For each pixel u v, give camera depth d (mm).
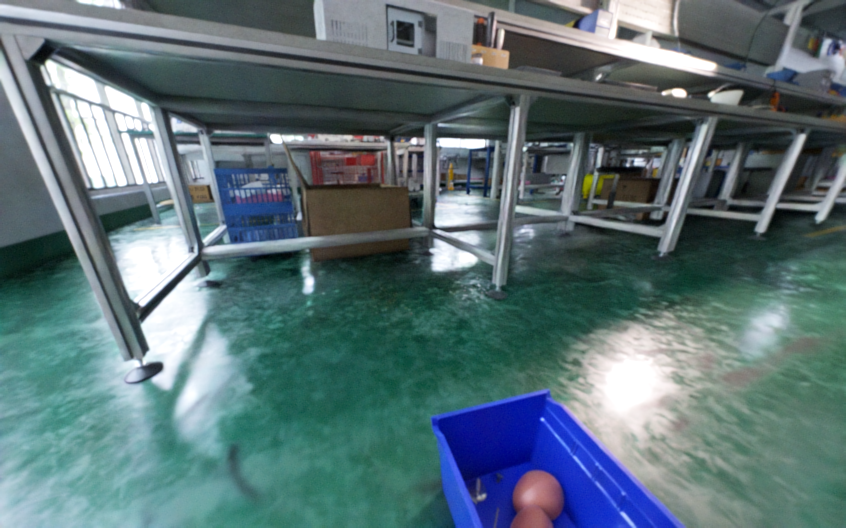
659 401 619
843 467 482
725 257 1595
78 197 558
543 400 457
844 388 652
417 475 475
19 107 493
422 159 7356
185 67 733
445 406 612
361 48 669
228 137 2651
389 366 737
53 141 521
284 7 1070
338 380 690
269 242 1339
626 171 2218
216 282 1299
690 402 617
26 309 1059
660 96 1126
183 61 693
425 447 522
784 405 607
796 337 847
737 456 501
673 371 711
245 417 589
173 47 544
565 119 1575
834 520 410
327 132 1826
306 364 747
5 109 1498
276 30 1246
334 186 2018
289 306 1065
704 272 1372
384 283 1272
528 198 4748
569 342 832
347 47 657
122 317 650
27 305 1090
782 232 2180
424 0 842
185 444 532
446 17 881
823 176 6324
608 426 561
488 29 1079
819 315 970
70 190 550
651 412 593
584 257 1615
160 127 1024
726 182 2884
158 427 567
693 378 687
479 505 429
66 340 862
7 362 765
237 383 683
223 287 1243
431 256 1657
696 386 662
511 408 443
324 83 879
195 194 2932
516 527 363
